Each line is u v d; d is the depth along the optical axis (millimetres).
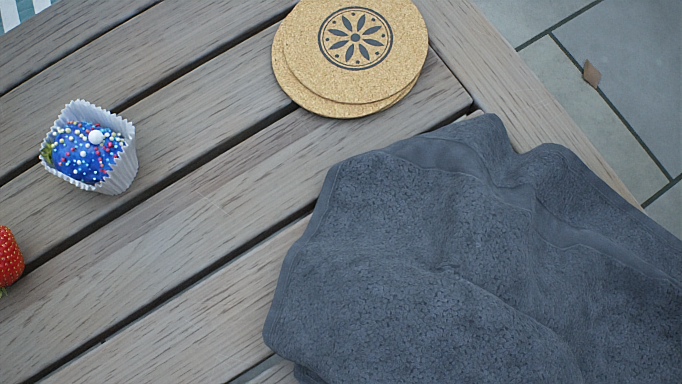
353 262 289
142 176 344
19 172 354
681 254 322
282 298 298
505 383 249
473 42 370
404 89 354
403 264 289
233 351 312
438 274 274
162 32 375
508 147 338
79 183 304
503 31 1218
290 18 368
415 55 358
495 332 257
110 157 316
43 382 307
